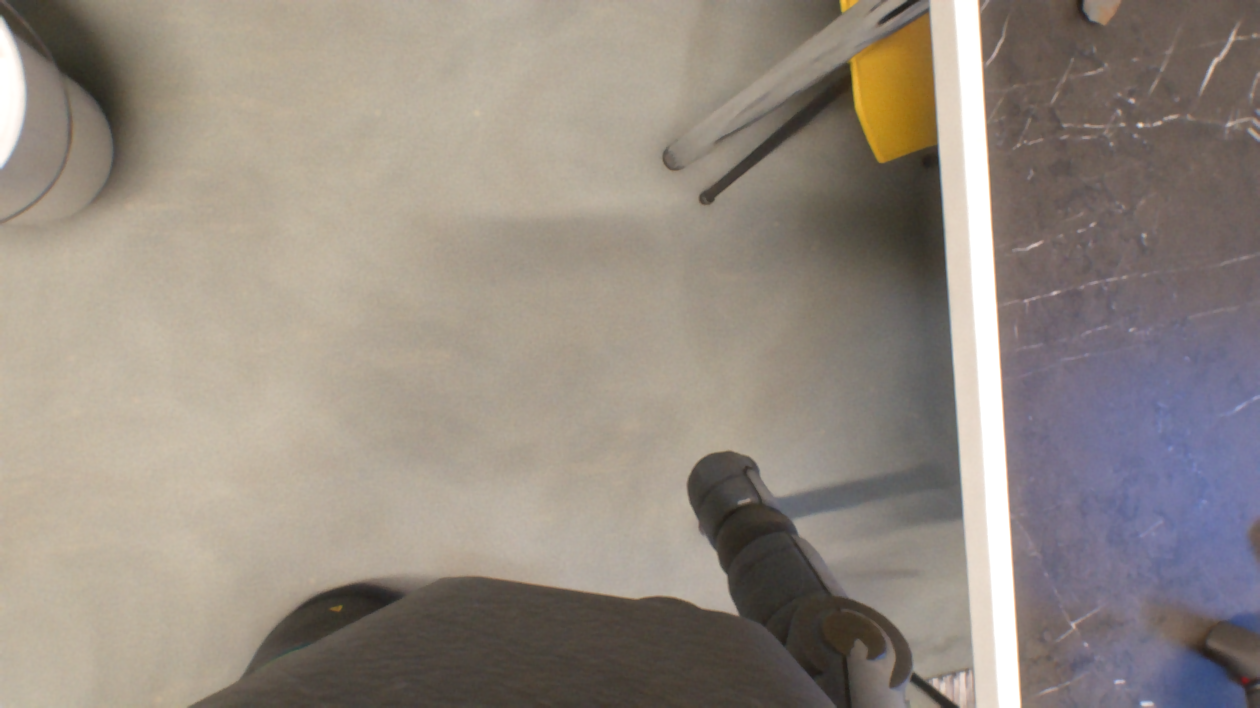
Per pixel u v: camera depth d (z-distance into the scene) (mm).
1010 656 431
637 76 1093
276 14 960
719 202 1138
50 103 751
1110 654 450
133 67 920
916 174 1229
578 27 1066
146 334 940
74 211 901
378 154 1002
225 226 957
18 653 922
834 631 115
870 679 107
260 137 963
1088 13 413
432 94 1017
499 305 1057
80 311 919
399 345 1023
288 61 967
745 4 1132
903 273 1233
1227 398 464
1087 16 419
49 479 920
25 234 900
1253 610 480
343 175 992
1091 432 437
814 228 1184
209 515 971
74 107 811
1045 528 431
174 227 942
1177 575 461
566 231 1077
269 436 985
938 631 1291
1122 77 428
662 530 1143
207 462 967
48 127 748
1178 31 438
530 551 1089
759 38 1141
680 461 1144
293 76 969
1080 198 425
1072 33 417
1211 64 446
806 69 666
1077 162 423
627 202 1099
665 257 1120
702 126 931
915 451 1258
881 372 1232
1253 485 474
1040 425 426
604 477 1113
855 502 1232
